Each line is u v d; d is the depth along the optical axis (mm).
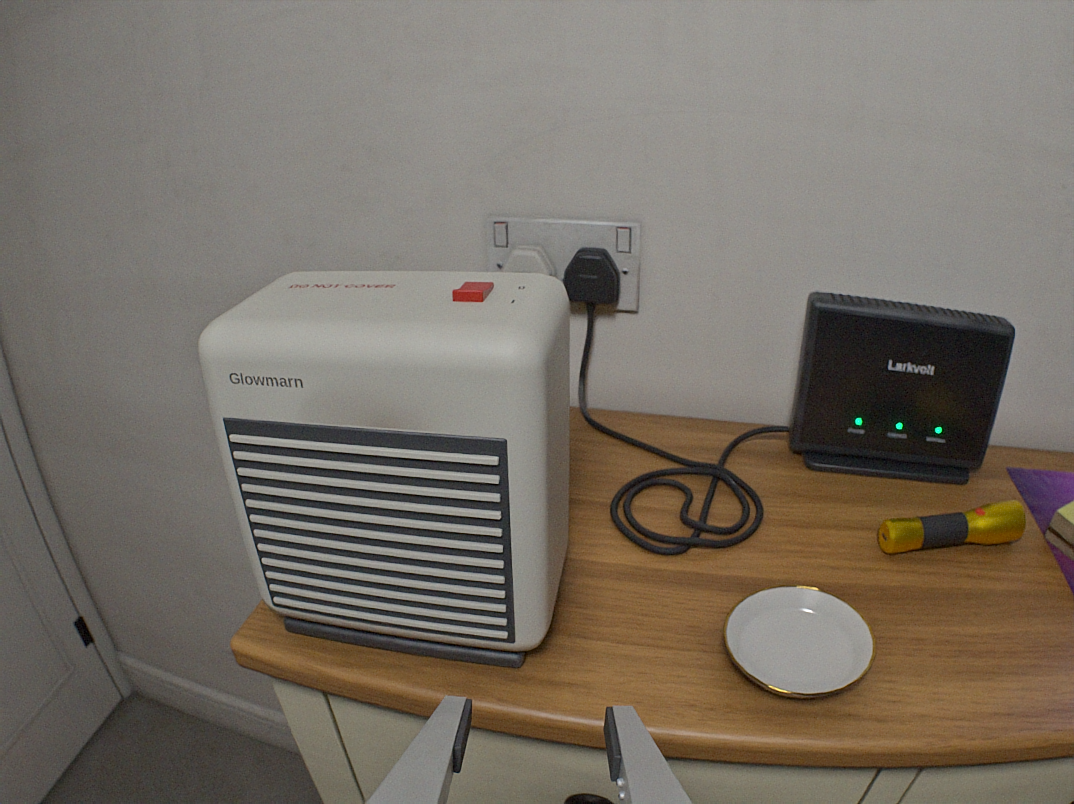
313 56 629
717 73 558
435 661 416
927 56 497
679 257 642
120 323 841
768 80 549
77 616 1137
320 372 332
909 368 550
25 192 789
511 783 441
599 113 599
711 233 624
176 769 1115
